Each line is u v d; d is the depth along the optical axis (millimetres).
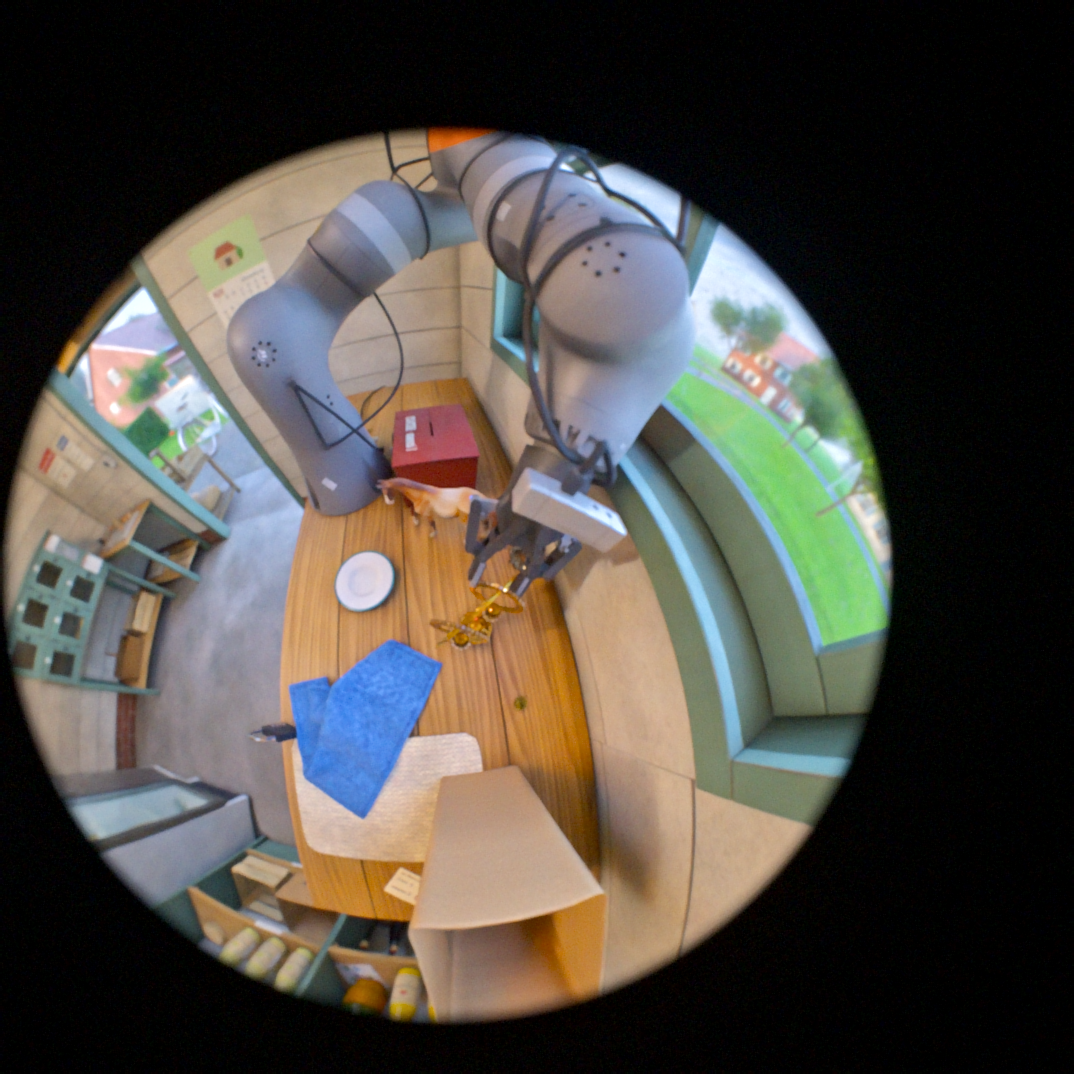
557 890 67
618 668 243
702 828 75
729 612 120
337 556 460
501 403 513
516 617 392
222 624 1323
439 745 310
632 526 191
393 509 502
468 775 281
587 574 306
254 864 487
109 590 935
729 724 85
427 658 367
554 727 313
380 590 409
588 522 144
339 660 373
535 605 399
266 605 1375
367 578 430
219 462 2331
